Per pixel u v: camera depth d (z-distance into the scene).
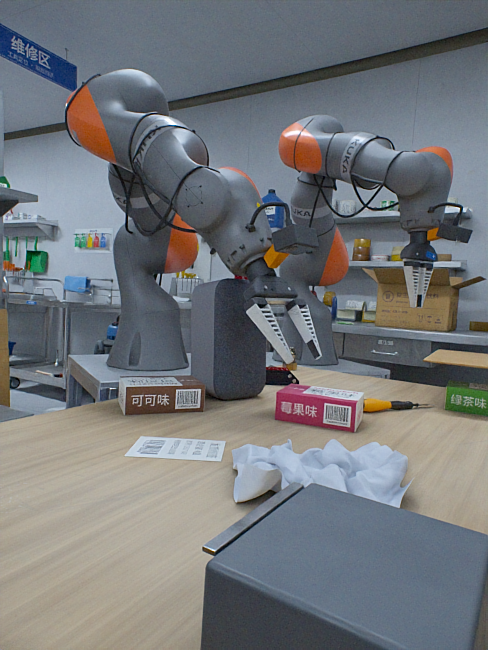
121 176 1.092
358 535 0.250
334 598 0.197
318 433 0.693
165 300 1.346
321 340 1.611
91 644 0.267
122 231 1.328
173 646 0.268
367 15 2.504
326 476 0.458
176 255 1.319
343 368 1.568
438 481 0.536
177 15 2.601
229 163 3.506
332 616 0.187
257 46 2.851
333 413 0.718
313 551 0.231
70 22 2.757
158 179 0.854
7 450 0.556
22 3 2.624
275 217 3.141
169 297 1.371
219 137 3.549
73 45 3.005
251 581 0.206
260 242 0.783
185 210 0.792
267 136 3.334
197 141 0.894
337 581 0.209
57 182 4.537
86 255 4.353
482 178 2.634
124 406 0.728
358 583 0.208
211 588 0.215
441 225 1.098
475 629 0.189
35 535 0.375
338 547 0.236
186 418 0.731
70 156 4.430
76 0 2.549
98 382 1.124
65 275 4.513
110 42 2.931
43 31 2.878
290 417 0.742
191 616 0.292
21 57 2.812
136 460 0.542
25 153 4.775
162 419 0.718
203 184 0.772
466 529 0.266
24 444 0.579
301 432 0.692
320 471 0.463
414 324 2.269
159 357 1.308
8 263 4.788
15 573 0.327
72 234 4.446
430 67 2.768
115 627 0.280
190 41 2.847
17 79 3.570
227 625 0.211
